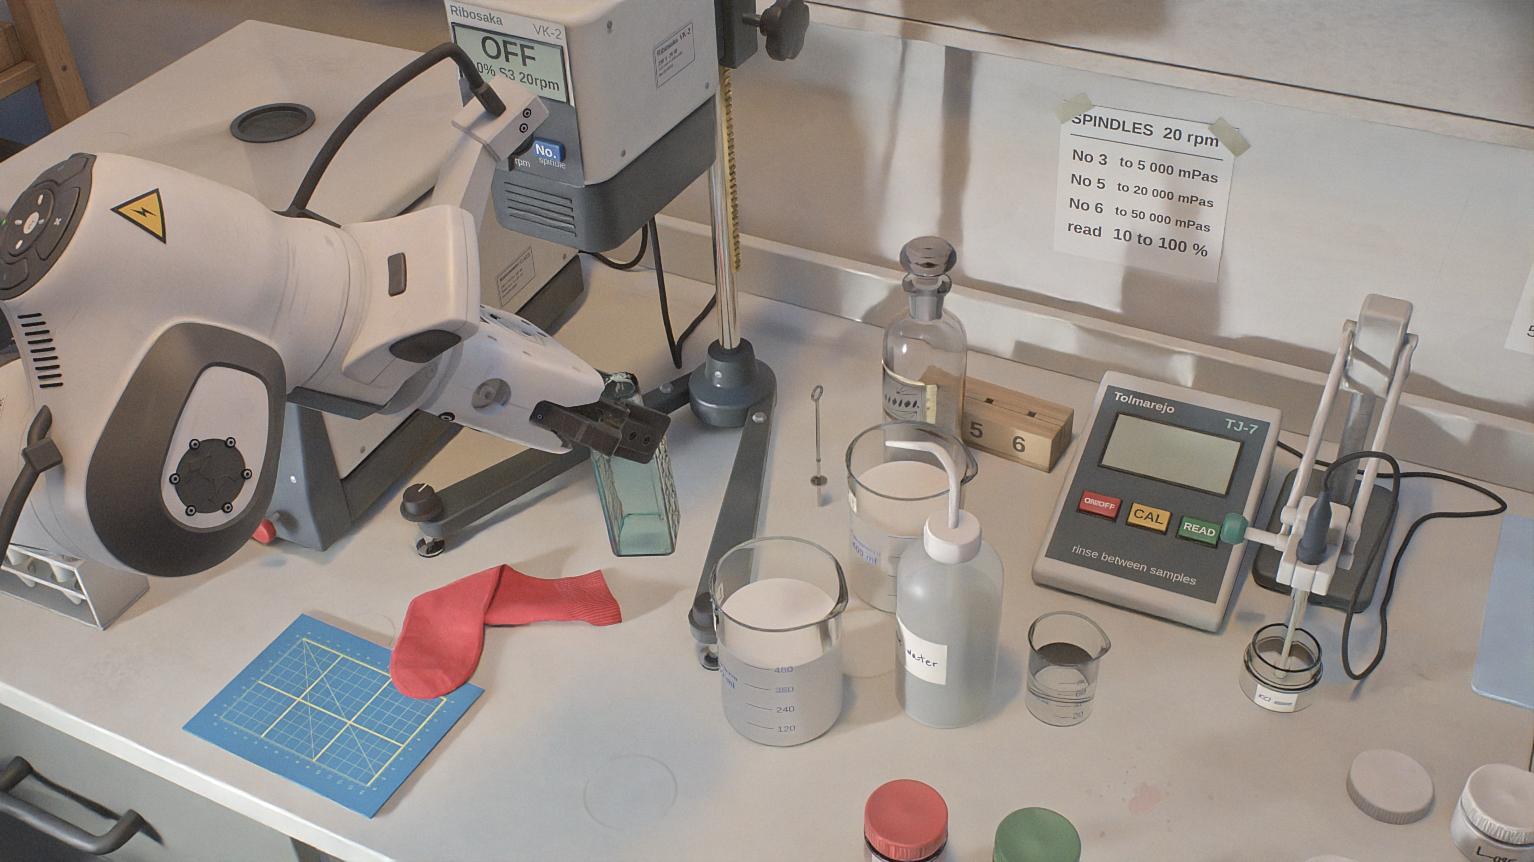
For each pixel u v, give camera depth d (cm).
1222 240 133.7
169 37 181.4
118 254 63.8
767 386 138.4
